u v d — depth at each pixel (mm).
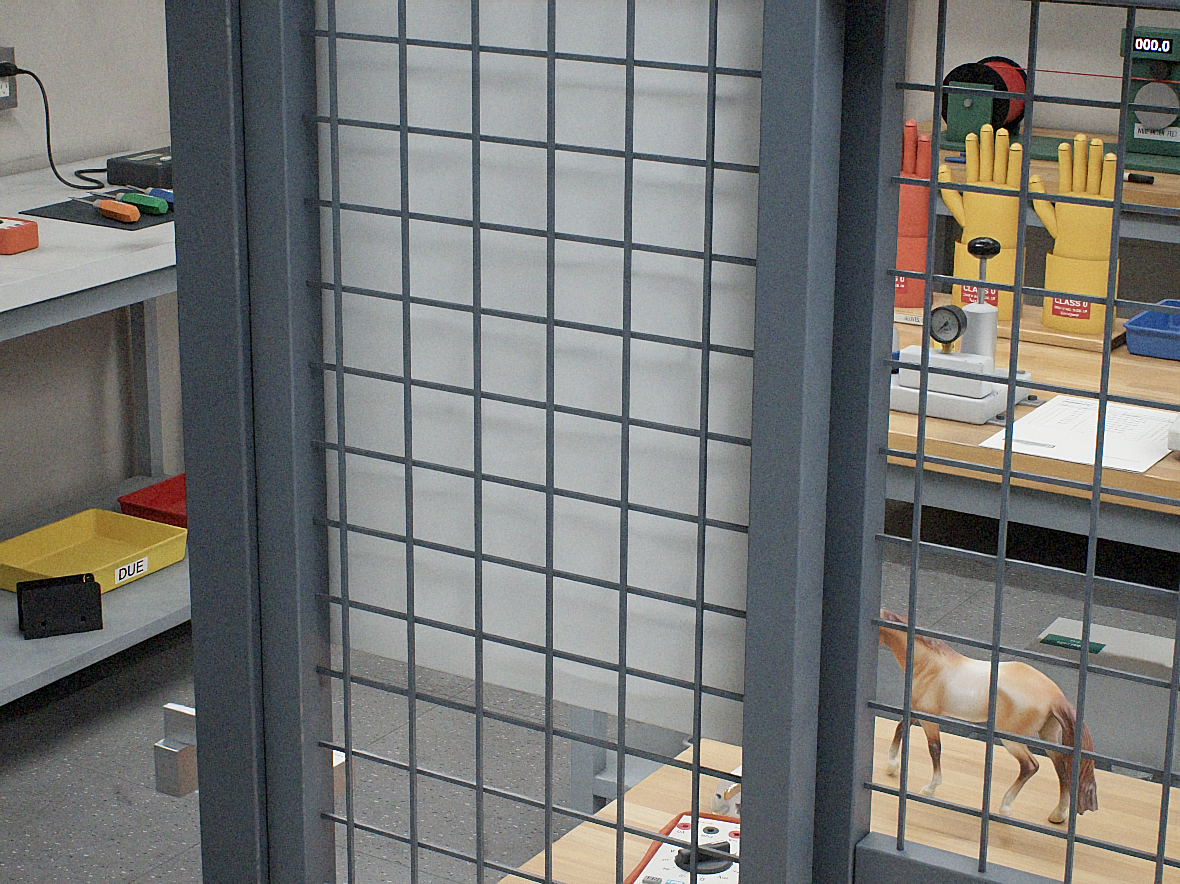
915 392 3174
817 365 1262
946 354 3153
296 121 1403
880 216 1262
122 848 3927
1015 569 5255
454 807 4086
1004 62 5226
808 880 1361
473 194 1351
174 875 3838
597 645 1409
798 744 1319
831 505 1318
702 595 1337
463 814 4060
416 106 1383
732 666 1362
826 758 1361
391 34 1380
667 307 1327
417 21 1368
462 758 4278
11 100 4681
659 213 1315
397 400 1444
